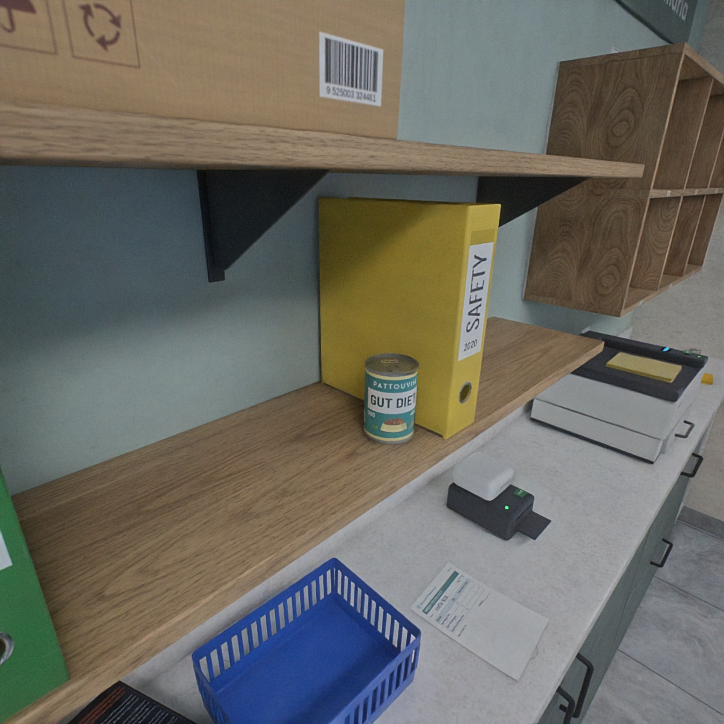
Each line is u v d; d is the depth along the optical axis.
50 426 0.547
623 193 1.113
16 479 0.537
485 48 0.930
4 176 0.455
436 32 0.821
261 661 0.773
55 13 0.236
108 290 0.552
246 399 0.744
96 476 0.570
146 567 0.439
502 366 0.924
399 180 0.858
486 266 0.608
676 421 1.349
